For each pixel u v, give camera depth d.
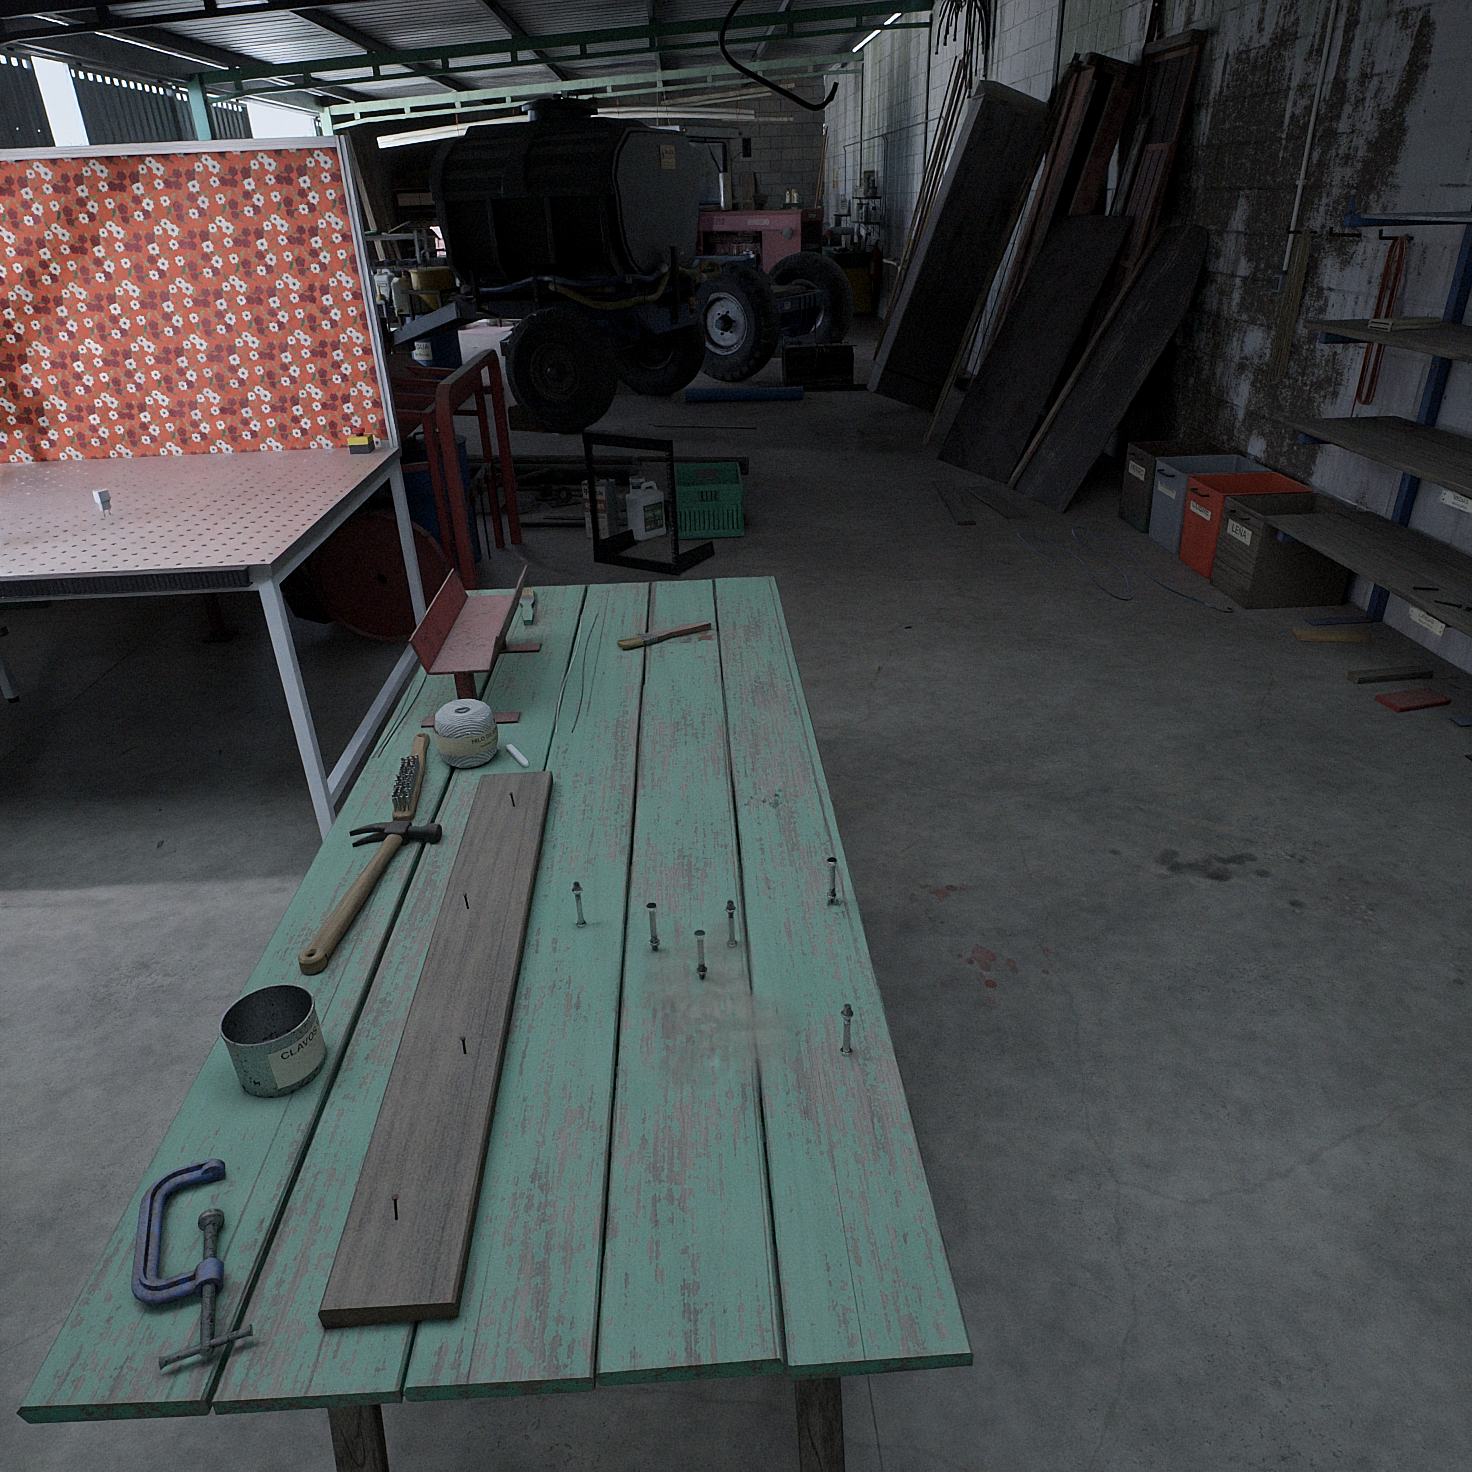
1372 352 4.205
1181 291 5.481
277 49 11.040
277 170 3.201
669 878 1.481
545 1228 0.981
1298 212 4.656
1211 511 4.645
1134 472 5.429
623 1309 0.907
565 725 1.921
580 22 11.342
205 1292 0.912
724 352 9.967
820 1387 1.348
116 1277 0.946
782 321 10.466
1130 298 5.838
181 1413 0.853
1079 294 6.158
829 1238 0.963
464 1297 0.921
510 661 2.195
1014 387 6.469
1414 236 3.921
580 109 7.815
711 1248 0.958
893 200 13.482
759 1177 1.026
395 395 4.387
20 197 3.195
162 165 3.177
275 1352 0.880
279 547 2.566
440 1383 0.853
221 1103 1.130
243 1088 1.148
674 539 4.909
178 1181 1.022
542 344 7.847
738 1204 0.999
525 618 2.382
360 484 3.143
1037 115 7.404
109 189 3.199
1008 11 8.500
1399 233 4.002
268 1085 1.126
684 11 11.335
